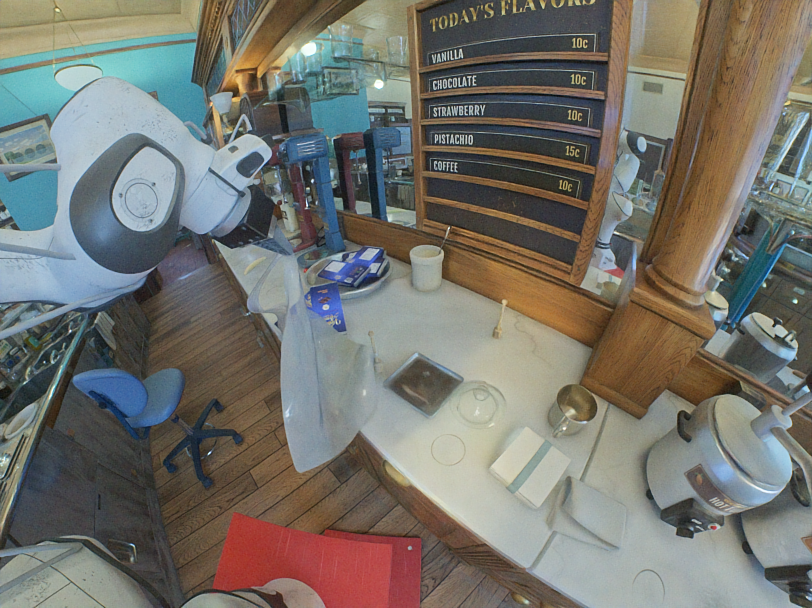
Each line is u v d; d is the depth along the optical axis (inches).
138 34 43.31
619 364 14.91
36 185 41.41
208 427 51.87
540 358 21.23
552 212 18.59
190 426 46.79
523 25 10.77
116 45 39.97
